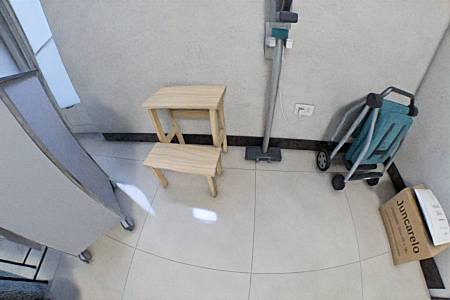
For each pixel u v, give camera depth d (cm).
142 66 71.7
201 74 74.0
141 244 62.7
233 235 66.9
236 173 93.2
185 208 78.1
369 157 59.7
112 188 82.5
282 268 53.3
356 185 77.9
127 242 62.6
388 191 69.1
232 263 57.2
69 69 69.1
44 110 31.8
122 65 70.9
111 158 107.9
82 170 49.4
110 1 40.8
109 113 100.4
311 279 46.9
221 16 51.3
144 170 97.9
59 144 37.4
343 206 70.0
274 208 75.3
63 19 40.0
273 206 76.2
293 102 78.8
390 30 32.9
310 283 45.6
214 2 46.6
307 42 53.8
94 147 120.1
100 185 61.3
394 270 34.0
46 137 29.1
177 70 73.2
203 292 47.7
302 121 87.0
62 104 109.0
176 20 53.3
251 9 47.5
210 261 58.2
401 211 44.0
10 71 47.4
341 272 45.2
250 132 99.6
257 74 70.5
